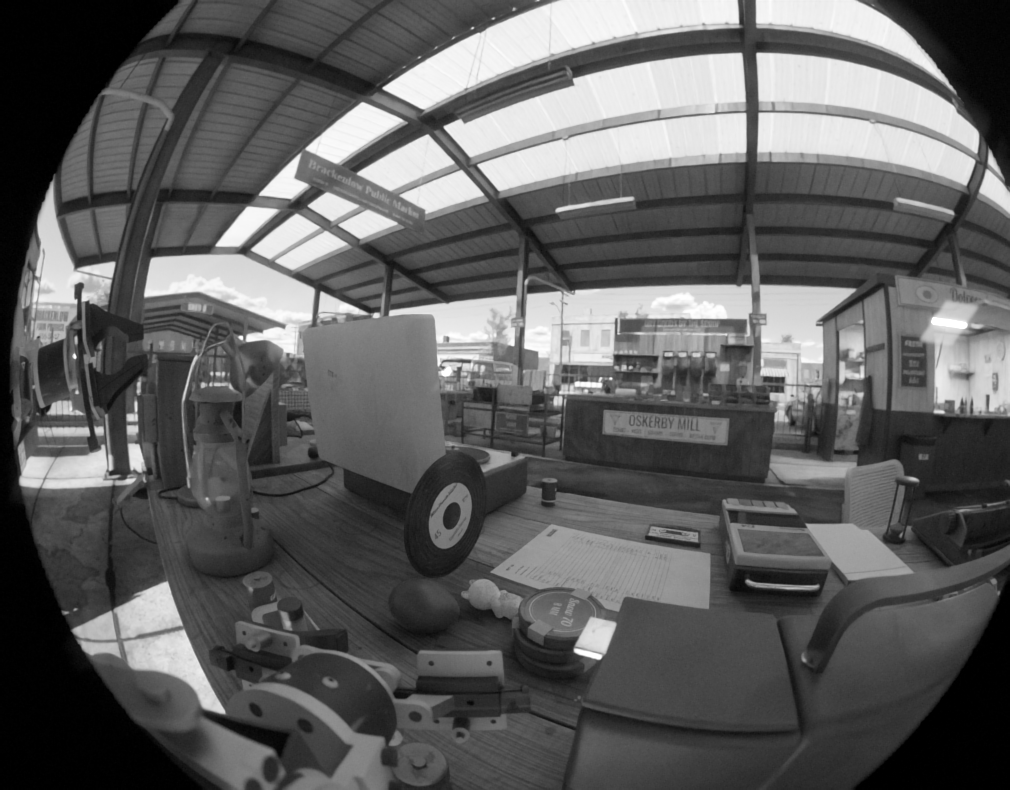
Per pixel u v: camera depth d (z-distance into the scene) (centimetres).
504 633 31.6
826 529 48.9
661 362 577.3
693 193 583.2
